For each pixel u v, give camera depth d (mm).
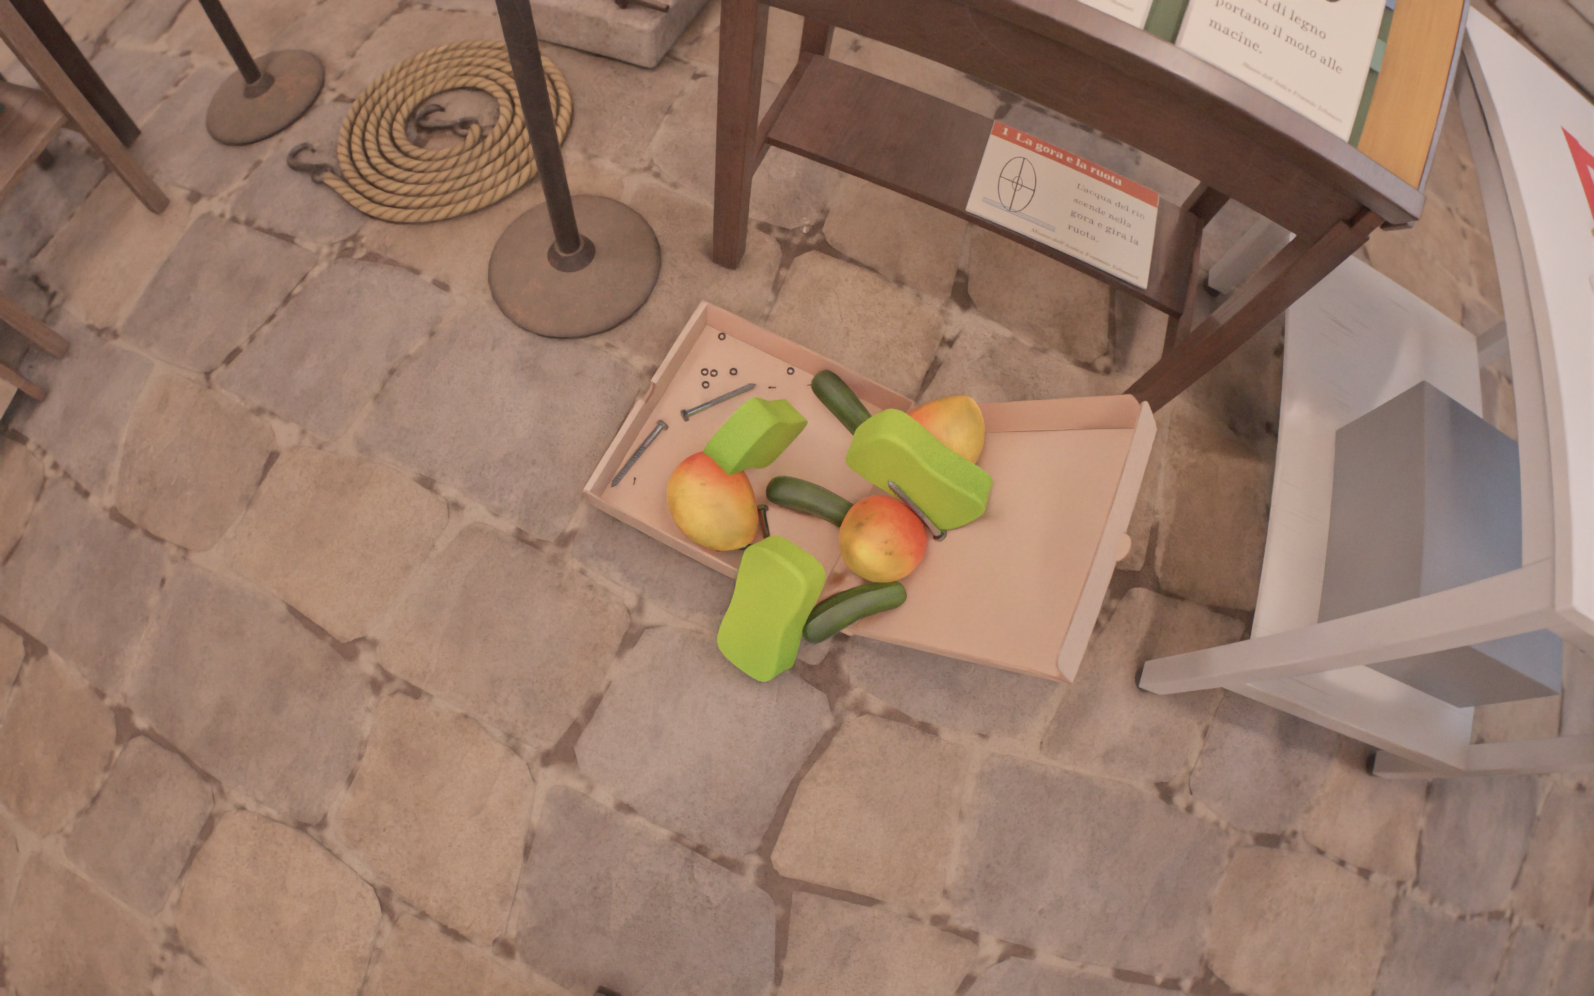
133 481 1108
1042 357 1240
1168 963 930
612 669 1060
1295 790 1014
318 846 950
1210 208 1085
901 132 1107
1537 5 1529
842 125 1105
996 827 1001
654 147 1353
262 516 1102
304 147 1326
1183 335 1036
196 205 1298
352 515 1109
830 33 1147
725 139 974
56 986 823
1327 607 858
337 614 1061
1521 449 465
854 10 709
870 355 1224
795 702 1050
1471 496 731
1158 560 1135
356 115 1347
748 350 1214
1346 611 815
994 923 955
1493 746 765
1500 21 1693
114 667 1009
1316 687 842
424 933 923
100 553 1067
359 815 969
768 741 1032
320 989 880
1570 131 554
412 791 986
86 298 1222
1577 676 1077
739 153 989
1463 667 718
